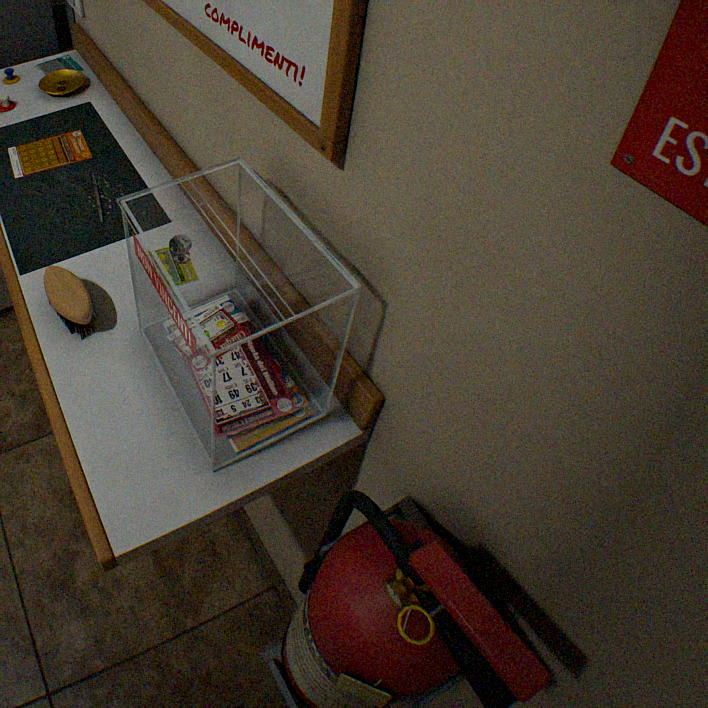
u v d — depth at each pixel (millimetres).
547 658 418
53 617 1204
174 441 628
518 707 471
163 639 1153
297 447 609
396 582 412
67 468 611
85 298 743
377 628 412
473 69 363
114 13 1096
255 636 1142
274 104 591
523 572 428
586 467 346
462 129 387
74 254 878
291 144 620
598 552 347
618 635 342
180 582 1252
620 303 300
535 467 393
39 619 1201
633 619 328
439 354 476
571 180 314
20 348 1841
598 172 296
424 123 421
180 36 824
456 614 350
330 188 572
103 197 981
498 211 375
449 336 458
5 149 1119
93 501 580
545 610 410
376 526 448
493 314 403
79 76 1303
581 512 357
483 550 476
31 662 1126
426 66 402
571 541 370
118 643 1152
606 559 341
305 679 560
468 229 407
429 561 386
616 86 273
